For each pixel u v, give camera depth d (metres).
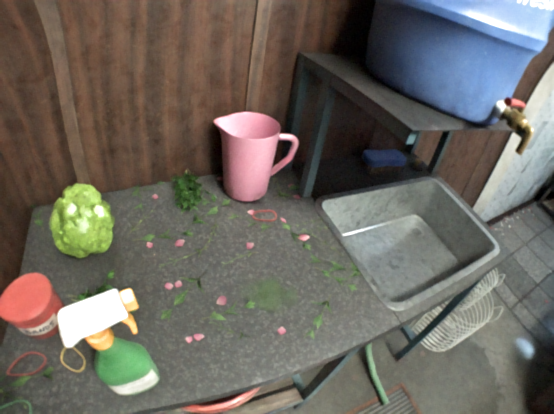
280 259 0.615
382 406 1.026
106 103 0.556
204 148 0.734
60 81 0.470
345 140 0.902
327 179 0.838
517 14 0.352
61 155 0.574
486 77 0.424
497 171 1.512
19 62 0.418
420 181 0.898
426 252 0.875
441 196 0.900
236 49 0.601
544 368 1.173
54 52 0.431
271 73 0.672
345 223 0.861
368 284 0.592
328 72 0.571
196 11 0.510
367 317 0.535
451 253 0.879
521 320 1.381
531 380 1.122
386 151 0.905
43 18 0.391
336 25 0.642
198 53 0.574
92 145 0.600
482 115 0.479
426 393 1.071
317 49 0.670
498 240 0.745
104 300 0.257
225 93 0.662
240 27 0.570
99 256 0.548
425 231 0.946
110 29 0.460
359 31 0.672
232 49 0.598
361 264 0.627
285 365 0.451
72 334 0.237
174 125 0.662
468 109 0.472
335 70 0.575
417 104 0.508
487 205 1.838
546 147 1.770
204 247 0.611
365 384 1.109
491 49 0.390
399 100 0.503
